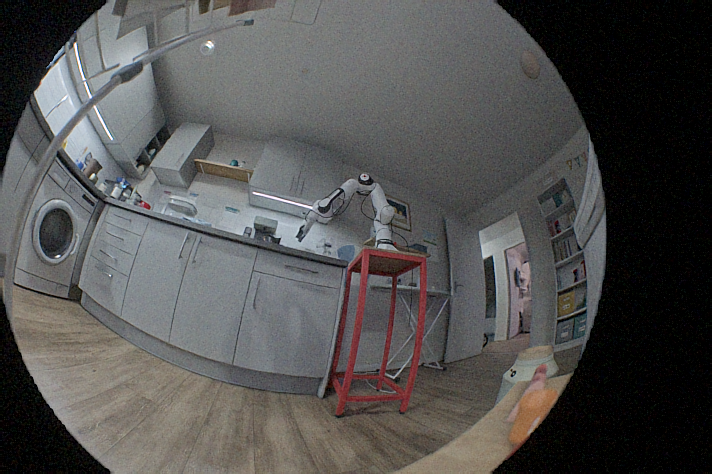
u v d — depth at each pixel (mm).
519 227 2143
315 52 1069
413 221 2257
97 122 745
